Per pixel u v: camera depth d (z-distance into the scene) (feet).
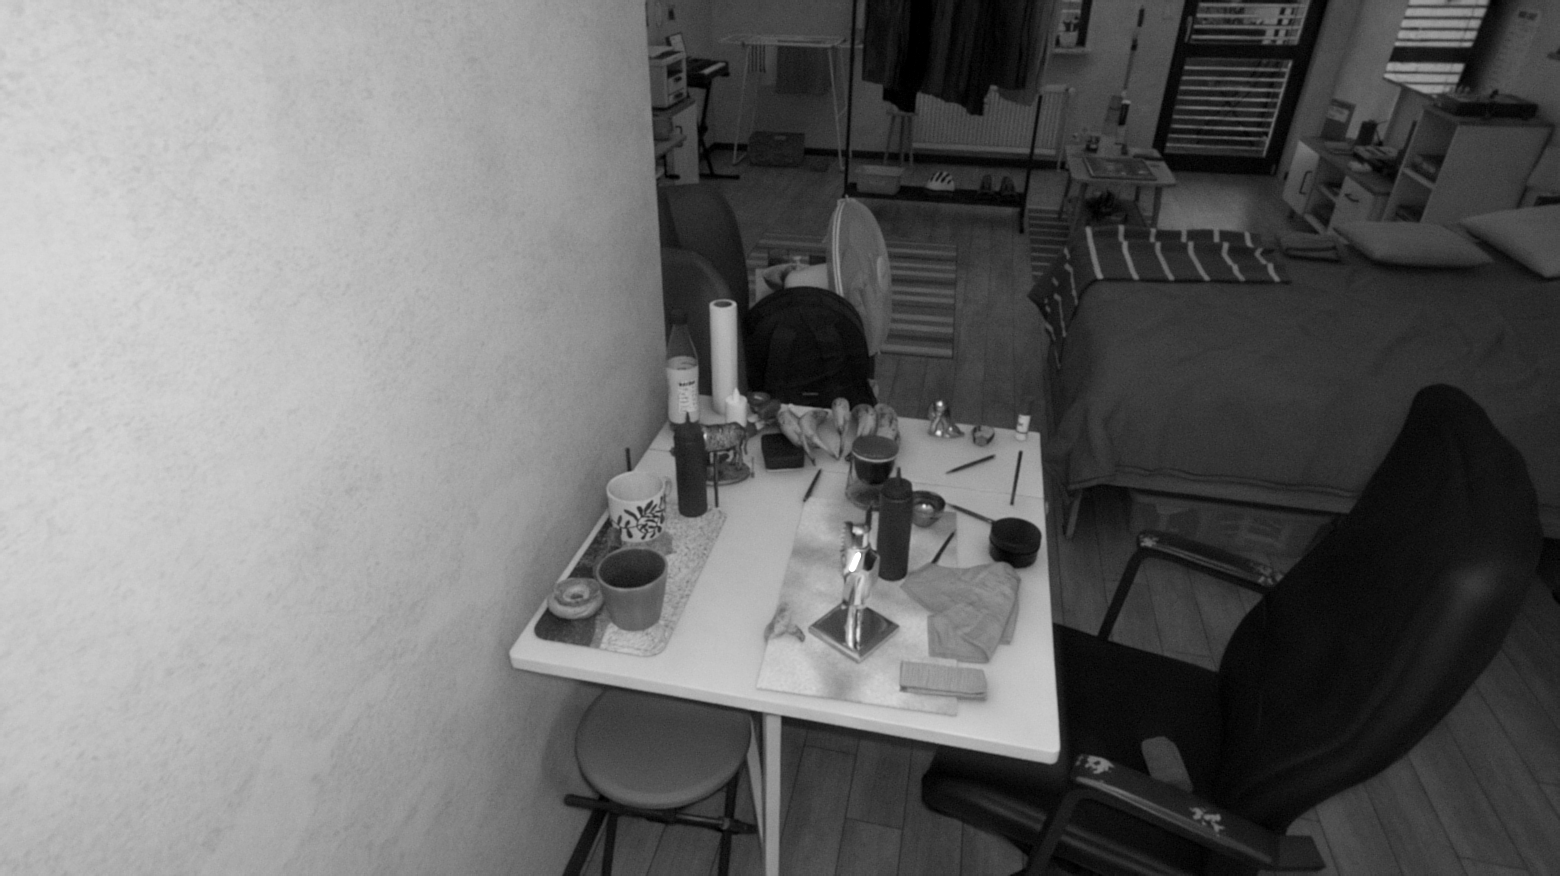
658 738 5.147
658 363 6.465
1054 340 11.484
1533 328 9.102
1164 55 21.622
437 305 3.665
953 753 4.922
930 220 19.272
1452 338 8.825
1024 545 4.907
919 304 14.978
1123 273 10.355
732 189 21.366
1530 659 7.897
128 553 2.416
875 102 23.548
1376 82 18.920
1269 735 3.968
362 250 3.179
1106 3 21.358
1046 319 13.078
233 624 2.803
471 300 3.912
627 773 4.925
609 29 4.992
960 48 17.250
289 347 2.891
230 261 2.626
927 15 16.997
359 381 3.244
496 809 4.754
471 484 4.094
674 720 5.263
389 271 3.339
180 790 2.687
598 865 6.078
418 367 3.586
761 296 10.334
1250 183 22.066
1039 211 19.853
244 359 2.718
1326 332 9.014
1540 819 6.509
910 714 4.078
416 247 3.483
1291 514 8.761
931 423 6.246
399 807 3.842
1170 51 21.556
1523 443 7.788
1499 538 3.120
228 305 2.637
